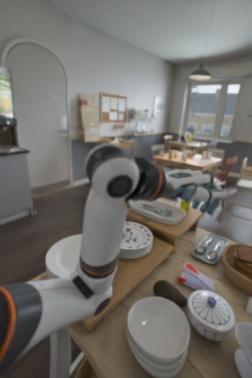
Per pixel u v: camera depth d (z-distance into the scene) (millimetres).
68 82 3143
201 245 924
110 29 3280
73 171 3697
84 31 3124
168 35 3396
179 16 2820
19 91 2641
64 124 3296
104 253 332
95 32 3275
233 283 717
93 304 394
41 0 2637
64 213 2770
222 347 523
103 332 533
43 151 3143
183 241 957
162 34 3368
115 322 562
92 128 3623
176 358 409
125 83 4121
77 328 539
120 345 504
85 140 3513
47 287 320
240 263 722
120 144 3997
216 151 5071
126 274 658
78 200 3197
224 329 488
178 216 956
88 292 401
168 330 500
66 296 338
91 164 258
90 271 362
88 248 334
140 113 4557
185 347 422
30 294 282
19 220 2534
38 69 2747
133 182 256
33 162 3066
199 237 996
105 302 417
